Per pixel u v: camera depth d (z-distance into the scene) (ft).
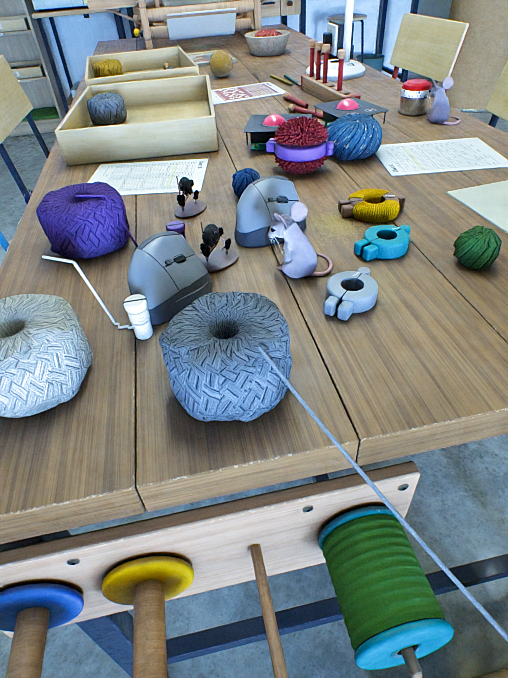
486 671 2.717
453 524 3.400
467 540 3.306
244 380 1.102
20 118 4.684
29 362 1.166
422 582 1.156
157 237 1.599
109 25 11.341
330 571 1.269
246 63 4.955
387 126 3.066
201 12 5.385
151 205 2.323
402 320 1.523
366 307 1.553
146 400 1.316
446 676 2.709
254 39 5.067
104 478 1.128
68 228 1.800
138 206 2.322
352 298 1.525
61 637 2.978
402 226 1.879
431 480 3.683
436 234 1.941
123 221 1.925
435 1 12.460
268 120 2.778
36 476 1.143
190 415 1.219
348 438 1.177
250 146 2.915
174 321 1.231
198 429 1.226
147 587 1.233
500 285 1.641
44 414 1.297
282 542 1.356
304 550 1.428
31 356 1.168
